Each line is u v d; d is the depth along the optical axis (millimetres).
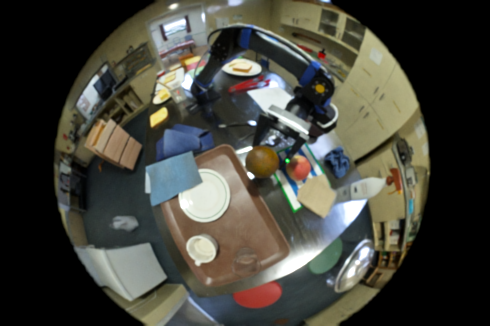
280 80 605
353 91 766
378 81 326
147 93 1563
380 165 723
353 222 1032
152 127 482
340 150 375
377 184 211
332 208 330
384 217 626
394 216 421
